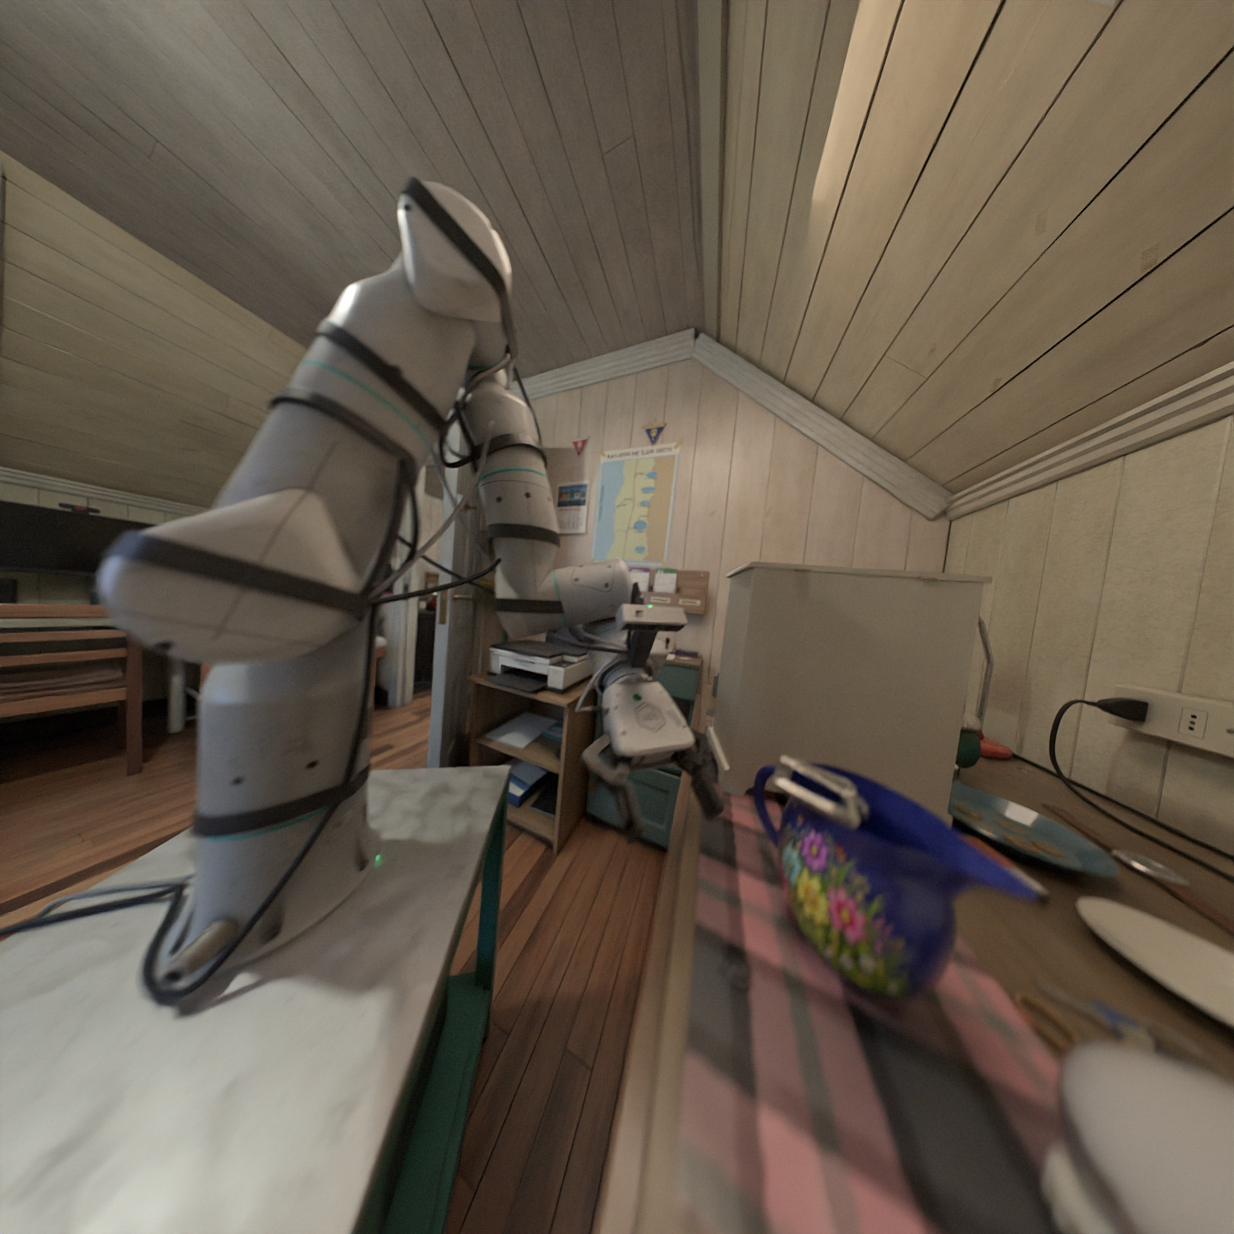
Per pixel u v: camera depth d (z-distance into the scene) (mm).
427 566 3580
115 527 1347
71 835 886
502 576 379
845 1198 114
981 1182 120
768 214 678
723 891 234
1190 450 429
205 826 238
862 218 564
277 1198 153
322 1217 150
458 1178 424
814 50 463
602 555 1336
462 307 264
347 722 297
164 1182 155
